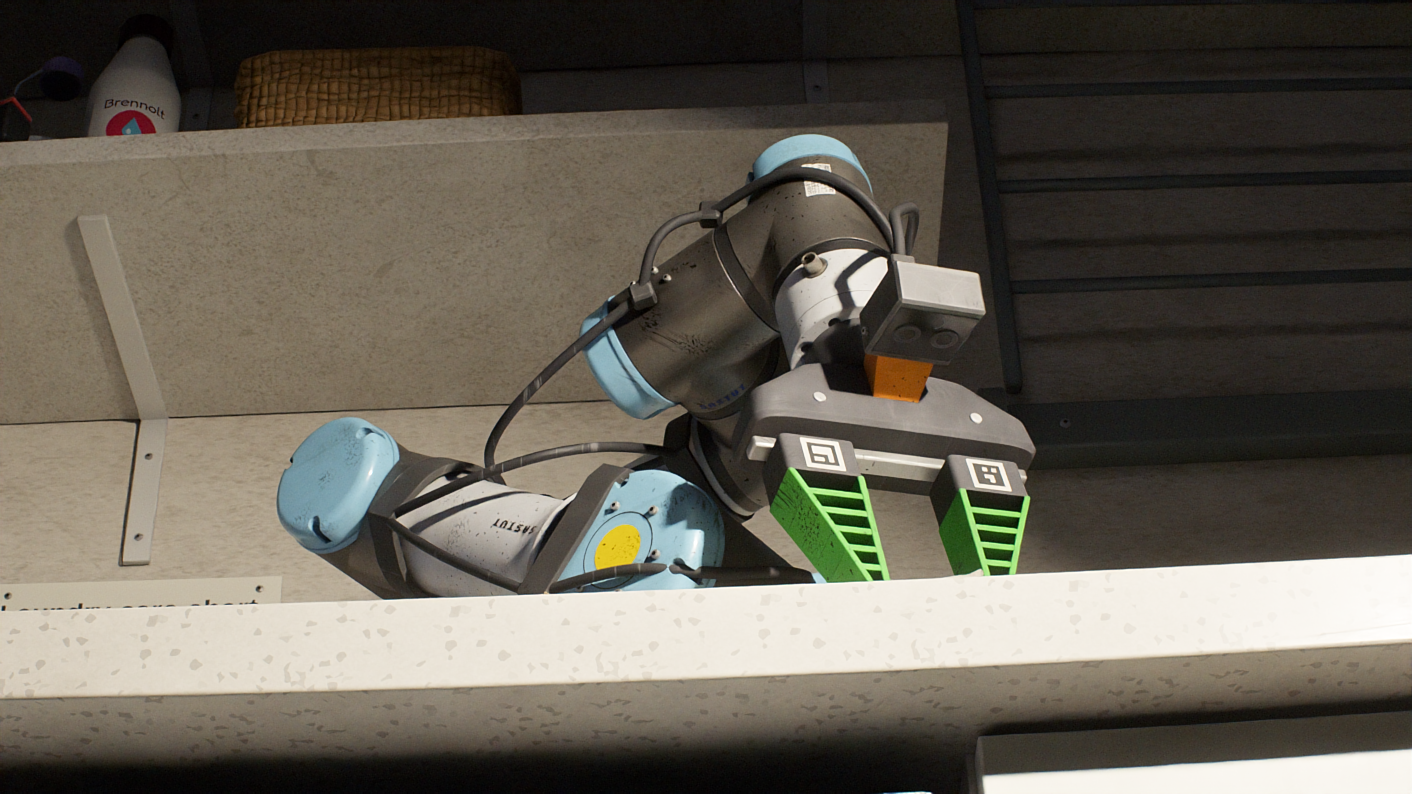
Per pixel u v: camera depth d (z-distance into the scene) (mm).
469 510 1207
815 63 1912
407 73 1592
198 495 1668
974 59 1811
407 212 1549
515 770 869
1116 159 1851
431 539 1216
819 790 889
